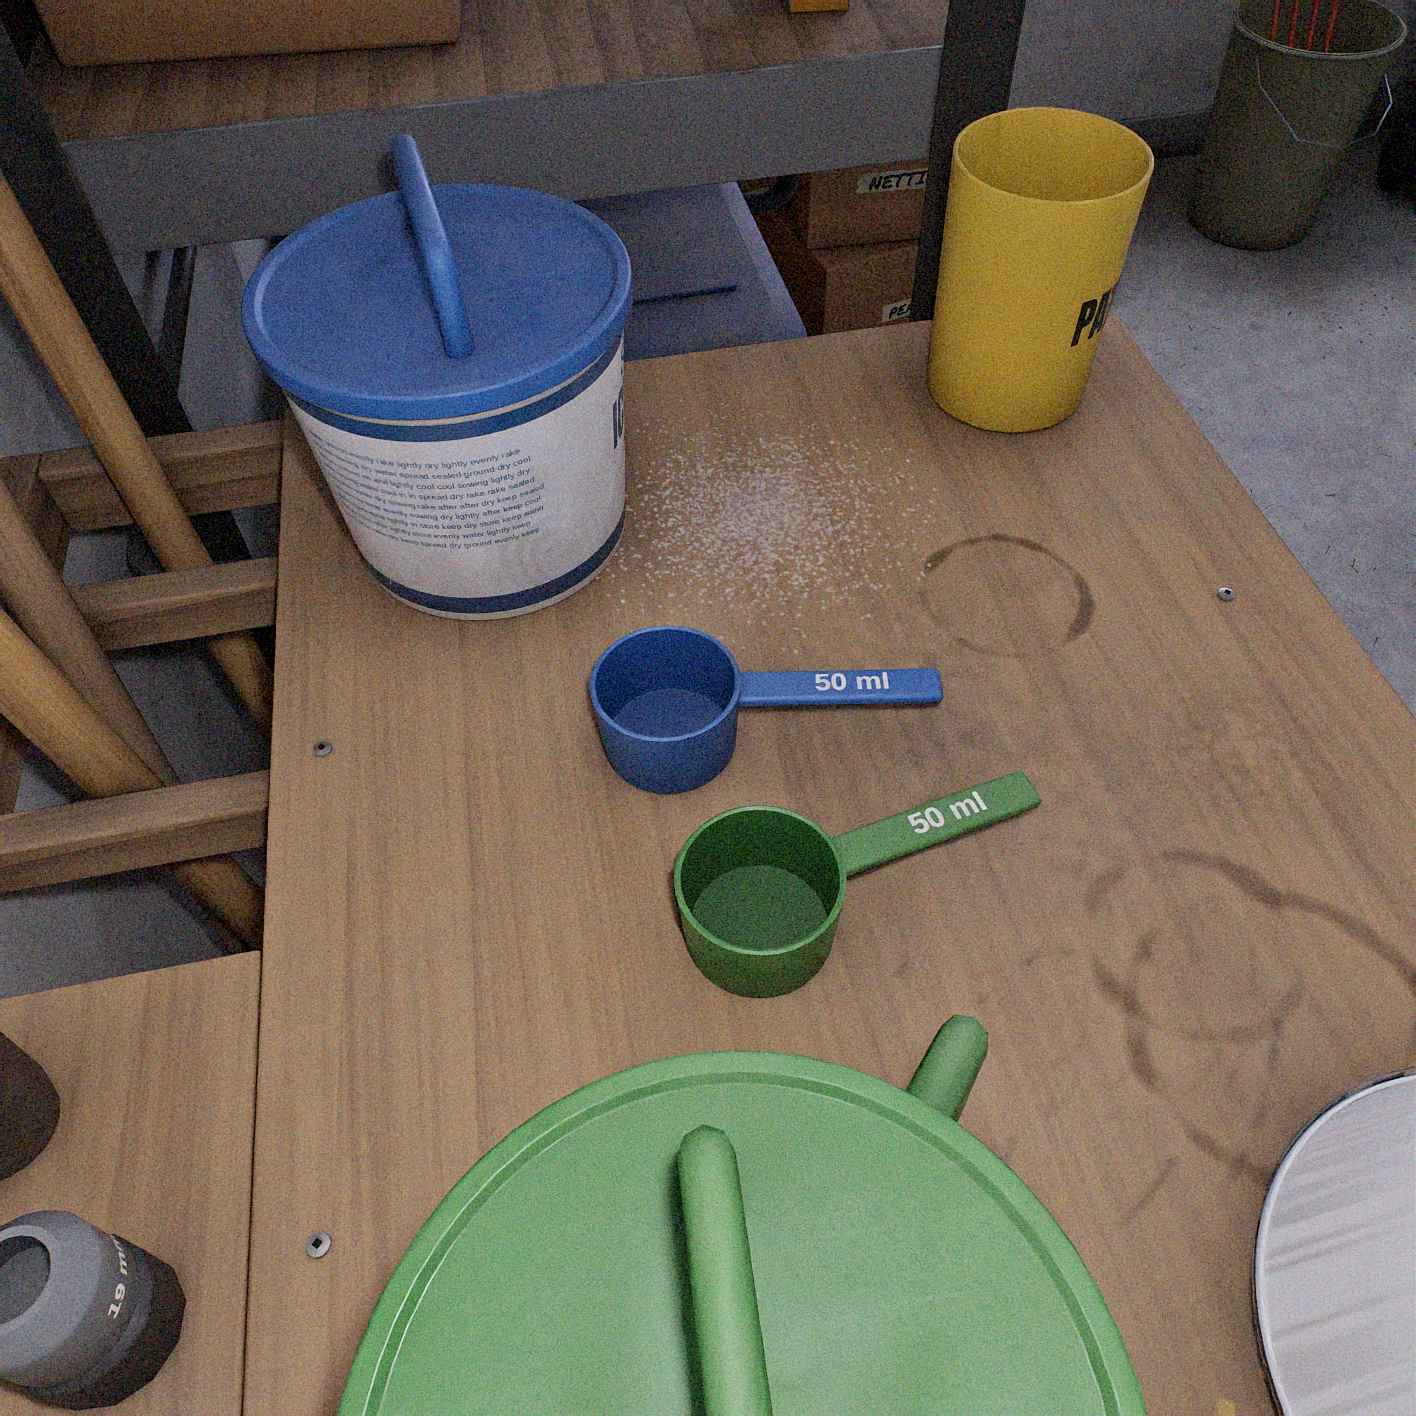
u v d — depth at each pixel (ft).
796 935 1.258
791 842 1.264
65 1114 1.164
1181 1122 1.141
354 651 1.543
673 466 1.766
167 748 2.467
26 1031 1.219
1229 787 1.385
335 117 1.714
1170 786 1.387
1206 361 6.578
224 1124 1.155
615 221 2.687
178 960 2.326
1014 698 1.474
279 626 1.573
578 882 1.319
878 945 1.264
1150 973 1.238
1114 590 1.589
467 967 1.256
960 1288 0.696
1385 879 1.304
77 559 2.179
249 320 1.330
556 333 1.315
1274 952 1.251
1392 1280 0.845
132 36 1.793
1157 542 1.646
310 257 1.423
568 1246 0.714
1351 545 5.641
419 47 1.857
